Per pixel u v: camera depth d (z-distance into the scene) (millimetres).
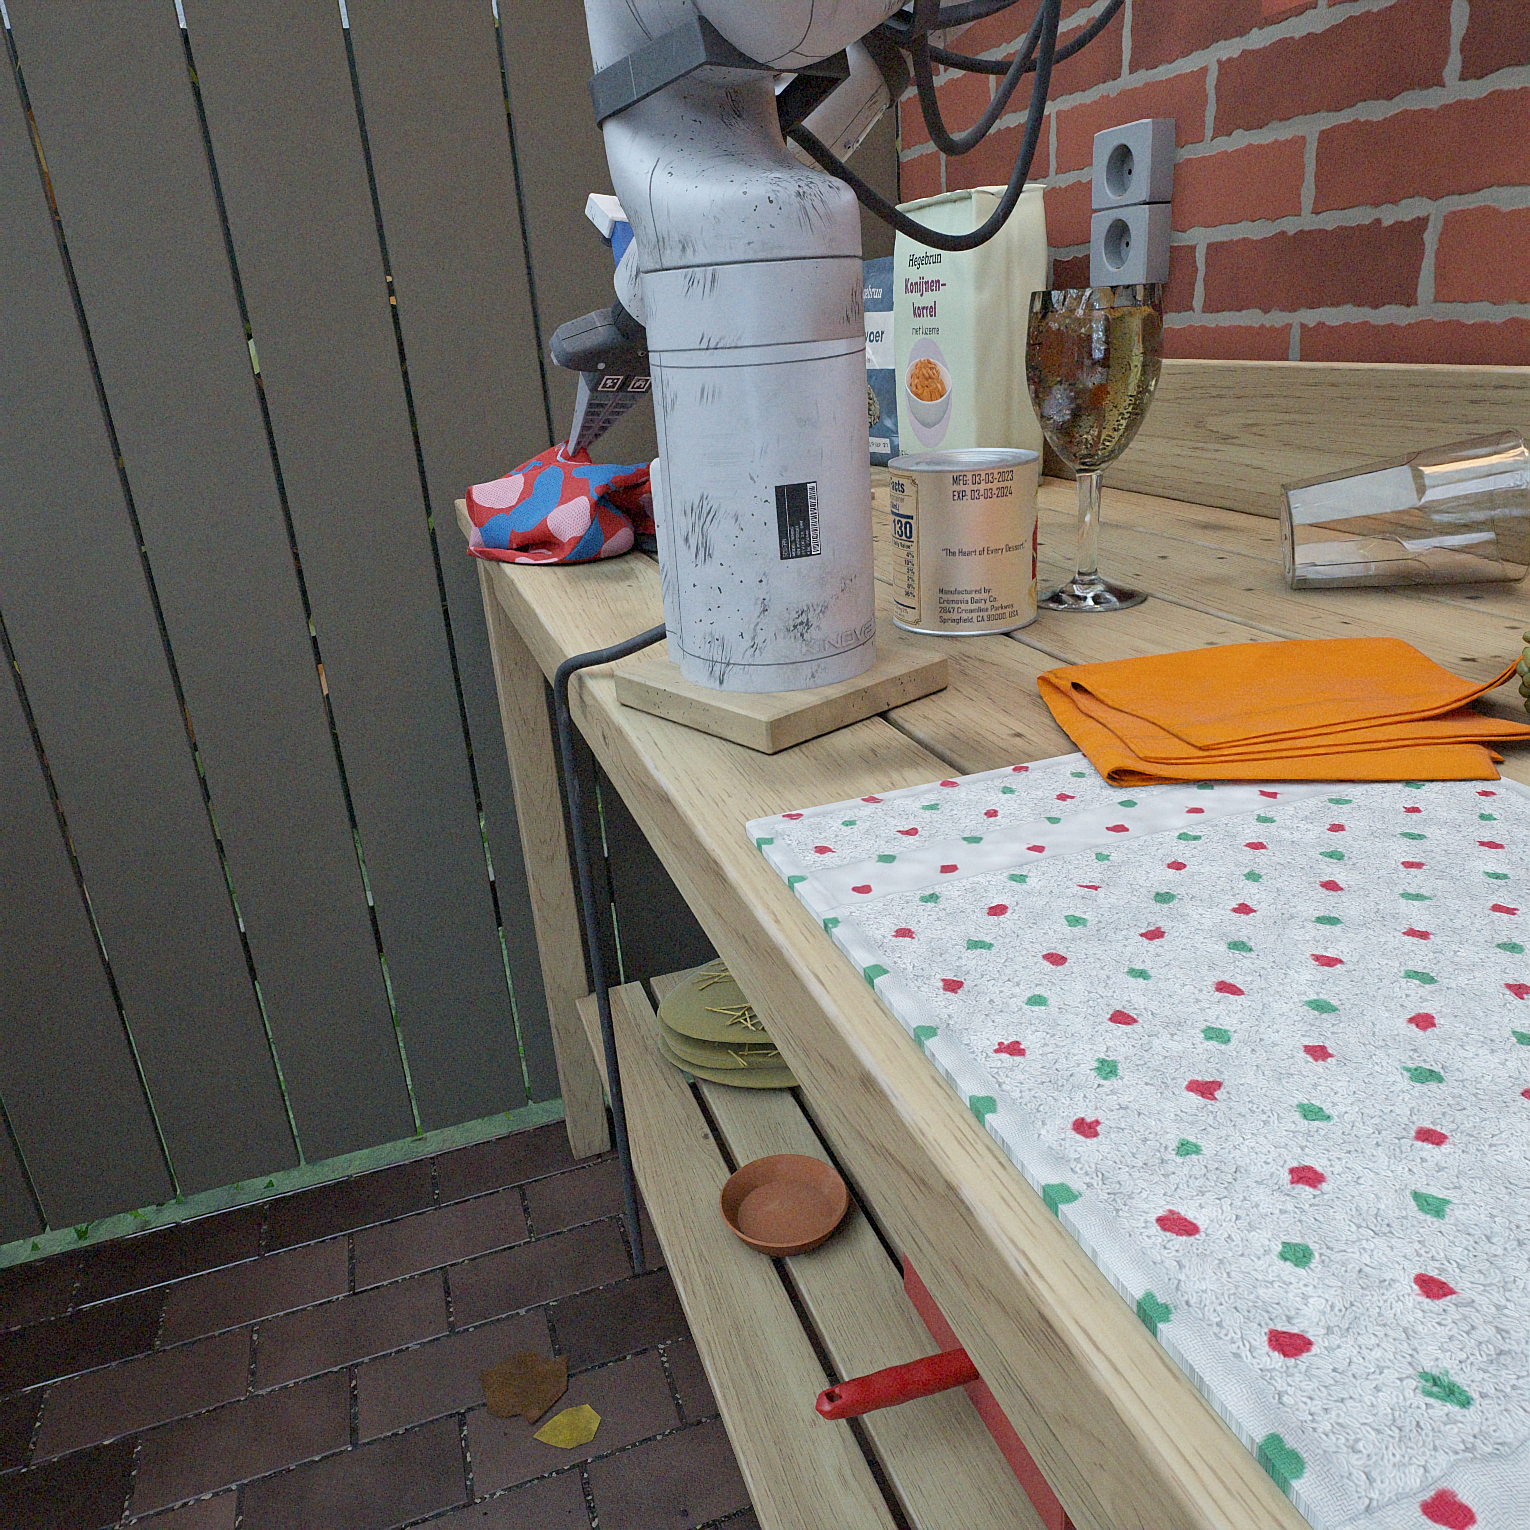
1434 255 734
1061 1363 208
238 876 1378
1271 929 318
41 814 1286
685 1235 1076
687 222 442
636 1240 750
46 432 1176
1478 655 536
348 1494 1118
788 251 443
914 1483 835
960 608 621
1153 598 674
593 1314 1300
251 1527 1094
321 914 1426
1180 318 964
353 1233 1446
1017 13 1101
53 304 1145
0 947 1315
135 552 1236
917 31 459
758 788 448
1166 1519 182
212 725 1316
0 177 1100
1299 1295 204
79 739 1275
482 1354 1260
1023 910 337
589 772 1483
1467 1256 209
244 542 1268
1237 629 603
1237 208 883
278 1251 1426
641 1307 1305
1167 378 947
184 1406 1224
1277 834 371
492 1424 1178
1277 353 871
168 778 1318
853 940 328
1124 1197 229
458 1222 1449
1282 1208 223
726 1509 1078
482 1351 1264
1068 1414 209
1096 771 430
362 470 1284
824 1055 314
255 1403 1222
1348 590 660
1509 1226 215
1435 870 343
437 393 1284
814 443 470
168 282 1170
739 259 442
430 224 1231
